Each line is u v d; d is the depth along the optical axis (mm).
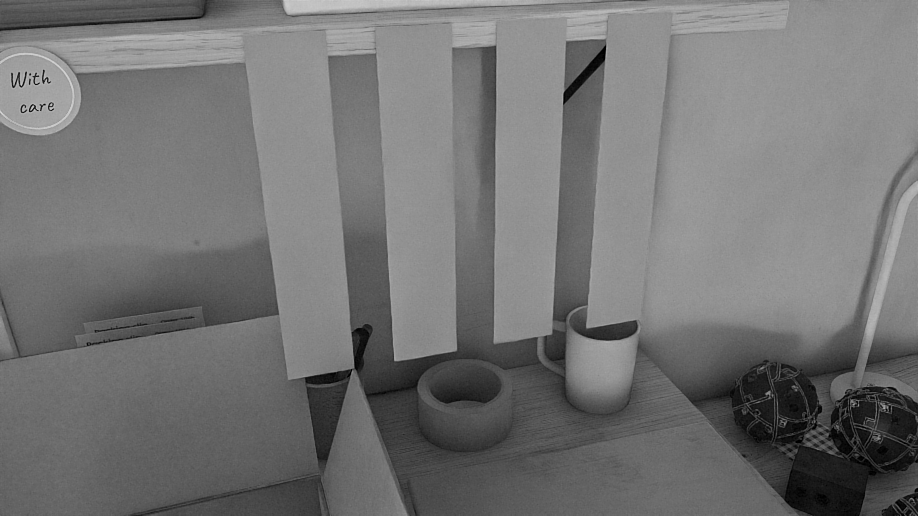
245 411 559
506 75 487
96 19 450
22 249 674
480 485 648
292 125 460
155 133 667
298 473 574
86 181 667
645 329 934
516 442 769
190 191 698
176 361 541
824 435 940
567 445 764
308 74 450
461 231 800
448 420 741
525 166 519
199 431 550
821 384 1040
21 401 512
